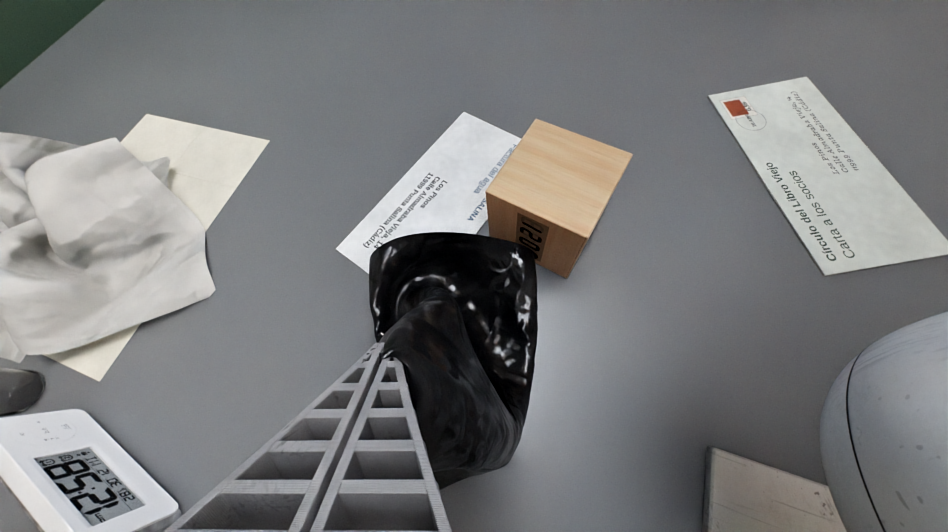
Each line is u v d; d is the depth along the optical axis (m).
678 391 0.251
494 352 0.268
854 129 0.329
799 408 0.239
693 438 0.238
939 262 0.270
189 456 0.266
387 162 0.371
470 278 0.291
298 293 0.315
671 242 0.299
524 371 0.256
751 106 0.349
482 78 0.411
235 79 0.458
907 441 0.074
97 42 0.532
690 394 0.249
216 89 0.453
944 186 0.296
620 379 0.258
